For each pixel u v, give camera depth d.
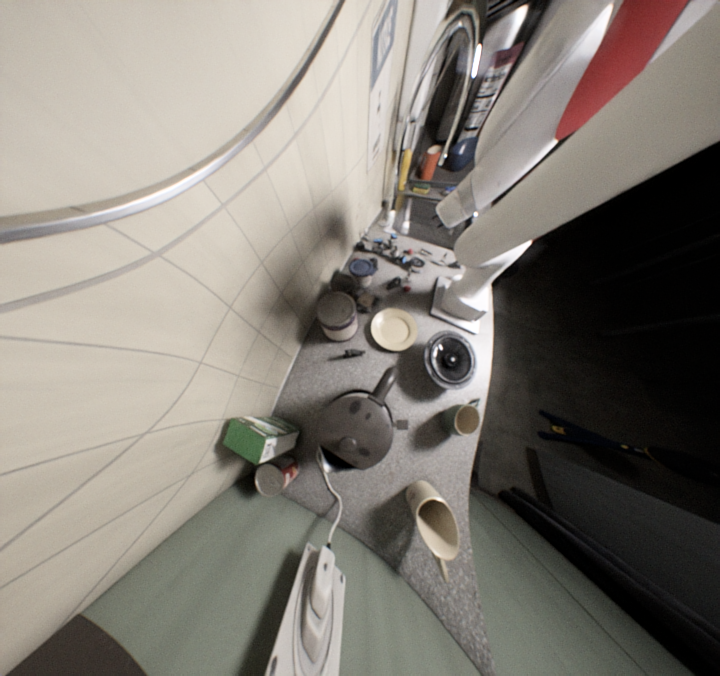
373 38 0.358
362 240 0.682
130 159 0.132
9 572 0.164
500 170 0.266
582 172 0.152
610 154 0.145
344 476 0.393
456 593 0.312
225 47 0.170
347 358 0.504
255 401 0.374
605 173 0.147
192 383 0.197
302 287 0.428
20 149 0.114
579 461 1.069
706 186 1.854
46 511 0.158
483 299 0.448
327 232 0.426
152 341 0.150
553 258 1.743
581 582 0.691
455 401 0.442
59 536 0.171
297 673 0.186
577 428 1.034
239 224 0.189
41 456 0.142
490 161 0.267
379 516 0.349
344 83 0.302
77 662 0.200
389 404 0.455
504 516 0.803
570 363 1.298
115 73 0.131
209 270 0.176
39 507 0.155
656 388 1.223
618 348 1.331
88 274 0.123
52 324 0.122
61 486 0.155
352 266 0.530
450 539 0.272
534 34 0.932
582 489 0.888
